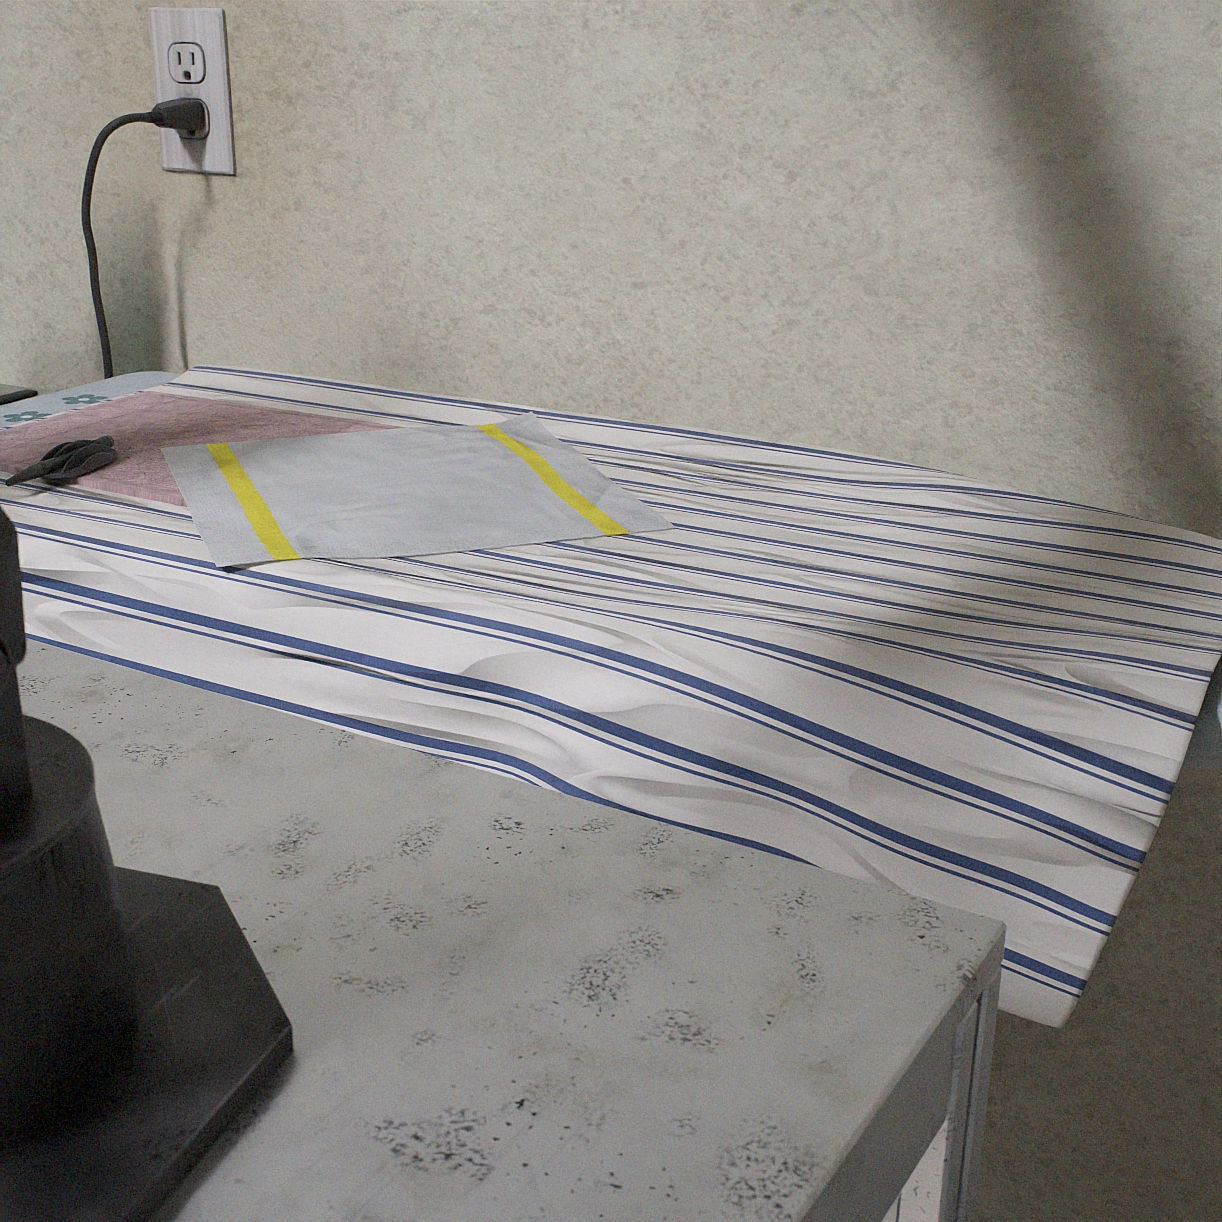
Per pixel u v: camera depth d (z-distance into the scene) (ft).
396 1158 1.345
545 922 1.697
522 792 1.979
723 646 2.203
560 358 3.614
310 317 3.911
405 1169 1.333
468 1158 1.346
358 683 2.391
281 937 1.664
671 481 3.040
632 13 3.283
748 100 3.224
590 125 3.404
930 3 3.001
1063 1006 2.130
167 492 2.889
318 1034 1.507
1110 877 2.063
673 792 2.169
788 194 3.245
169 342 4.152
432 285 3.716
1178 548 2.644
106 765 2.038
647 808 2.174
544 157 3.478
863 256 3.211
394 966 1.616
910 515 2.836
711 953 1.644
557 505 2.873
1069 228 3.007
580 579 2.508
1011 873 2.108
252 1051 1.433
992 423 3.191
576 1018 1.535
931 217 3.123
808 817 2.161
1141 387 3.034
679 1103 1.417
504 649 2.269
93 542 2.637
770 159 3.240
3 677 1.307
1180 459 3.041
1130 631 2.296
